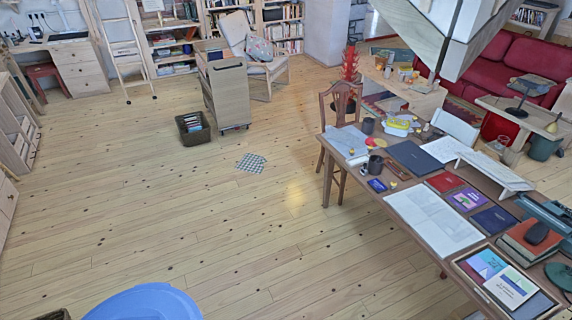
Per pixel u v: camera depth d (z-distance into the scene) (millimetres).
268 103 4312
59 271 2304
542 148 3200
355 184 3018
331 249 2437
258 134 3707
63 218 2700
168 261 2360
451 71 1342
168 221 2665
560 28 4638
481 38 1375
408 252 2415
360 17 6014
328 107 4217
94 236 2547
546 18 4525
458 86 4301
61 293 2172
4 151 2966
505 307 1296
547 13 4608
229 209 2769
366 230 2581
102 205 2816
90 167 3236
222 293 2160
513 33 4207
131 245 2476
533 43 3869
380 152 2186
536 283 1375
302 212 2738
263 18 5200
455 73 1327
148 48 4651
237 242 2492
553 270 1445
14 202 2680
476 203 1772
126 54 4571
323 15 4968
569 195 2898
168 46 4756
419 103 3635
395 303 2102
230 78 3272
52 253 2425
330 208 2774
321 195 2902
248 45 4192
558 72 3655
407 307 2081
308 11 5300
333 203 2822
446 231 1630
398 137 2331
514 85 3657
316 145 3528
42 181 3071
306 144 3544
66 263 2355
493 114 3434
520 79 1912
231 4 4822
